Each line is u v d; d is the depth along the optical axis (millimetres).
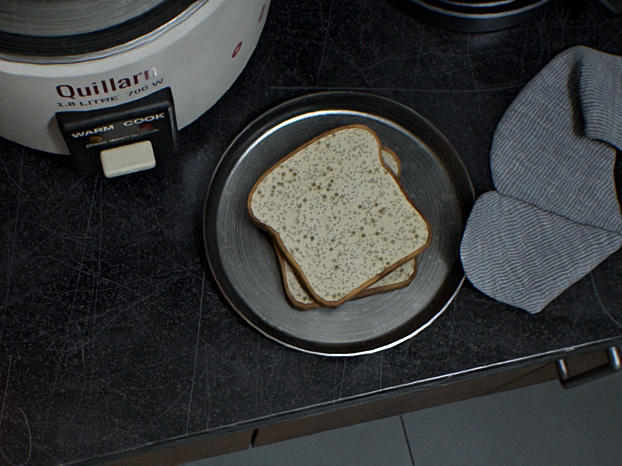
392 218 710
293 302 717
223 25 622
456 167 730
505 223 730
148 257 741
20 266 744
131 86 620
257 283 734
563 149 738
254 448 1560
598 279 728
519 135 740
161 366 731
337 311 730
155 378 730
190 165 749
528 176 736
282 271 721
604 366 848
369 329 727
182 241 742
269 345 730
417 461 1549
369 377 725
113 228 745
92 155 688
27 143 710
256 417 724
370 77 753
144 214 746
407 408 1354
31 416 730
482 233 717
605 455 1541
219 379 728
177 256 741
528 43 751
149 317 736
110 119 640
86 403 729
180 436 724
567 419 1550
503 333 726
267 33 759
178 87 651
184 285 738
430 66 752
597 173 735
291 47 758
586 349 740
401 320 727
